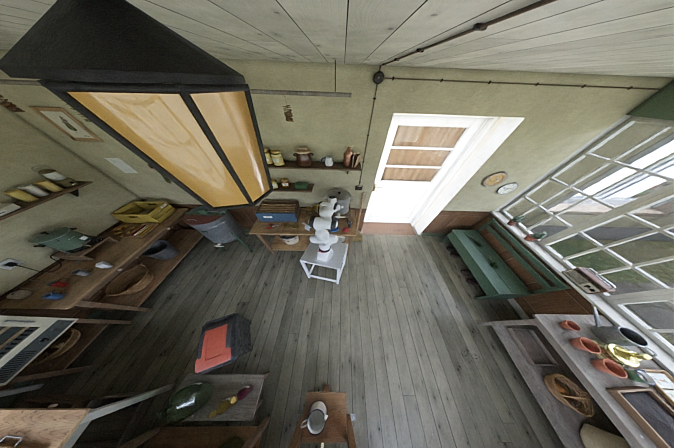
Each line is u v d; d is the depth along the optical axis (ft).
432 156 6.474
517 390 4.757
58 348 4.534
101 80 0.376
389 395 4.603
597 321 3.931
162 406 4.325
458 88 3.708
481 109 4.057
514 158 5.205
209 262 7.691
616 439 3.465
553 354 4.921
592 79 3.557
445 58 2.184
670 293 3.588
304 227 6.407
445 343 5.567
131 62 0.396
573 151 4.986
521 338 5.185
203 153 0.626
